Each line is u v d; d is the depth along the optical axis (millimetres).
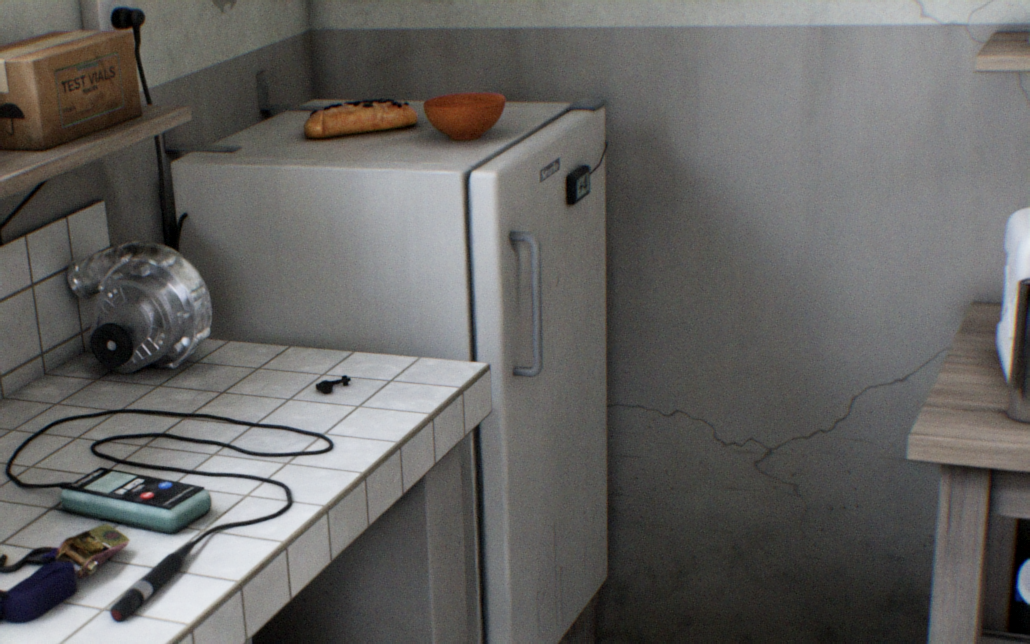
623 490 3086
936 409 2271
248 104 2861
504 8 2848
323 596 2419
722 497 3001
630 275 2924
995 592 2765
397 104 2638
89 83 2164
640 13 2747
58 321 2436
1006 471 2197
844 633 2992
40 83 2080
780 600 3025
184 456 2087
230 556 1811
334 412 2186
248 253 2566
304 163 2484
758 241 2799
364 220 2454
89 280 2415
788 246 2780
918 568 2885
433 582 2330
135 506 1888
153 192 2635
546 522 2696
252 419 2187
